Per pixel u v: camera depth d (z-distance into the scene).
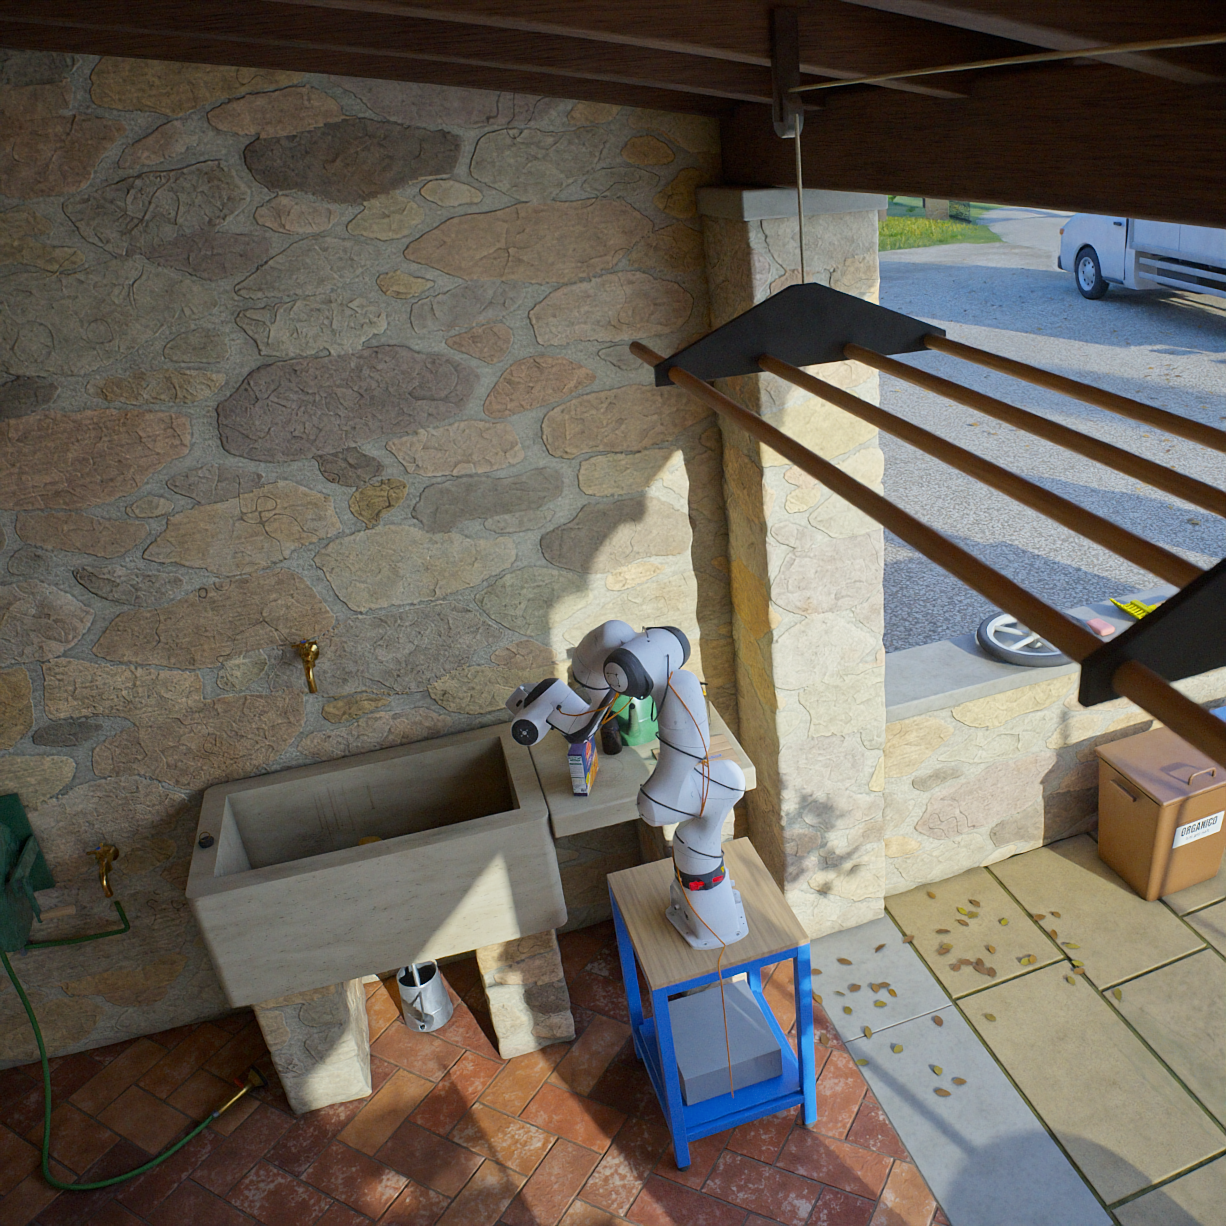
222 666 2.686
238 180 2.301
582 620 3.006
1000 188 1.538
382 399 2.596
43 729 2.568
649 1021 2.810
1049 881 3.449
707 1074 2.519
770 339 1.547
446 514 2.753
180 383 2.410
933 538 0.845
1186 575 0.758
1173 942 3.131
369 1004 3.095
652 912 2.477
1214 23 1.038
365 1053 2.862
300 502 2.609
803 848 3.131
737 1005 2.721
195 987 2.979
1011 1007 2.953
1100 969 3.058
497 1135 2.640
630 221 2.653
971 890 3.441
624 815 2.655
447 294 2.564
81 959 2.821
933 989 3.044
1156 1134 2.505
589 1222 2.394
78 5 1.546
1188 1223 2.272
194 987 2.978
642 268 2.710
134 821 2.737
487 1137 2.634
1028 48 1.560
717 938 2.346
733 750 2.814
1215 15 1.035
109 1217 2.411
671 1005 2.733
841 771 3.080
